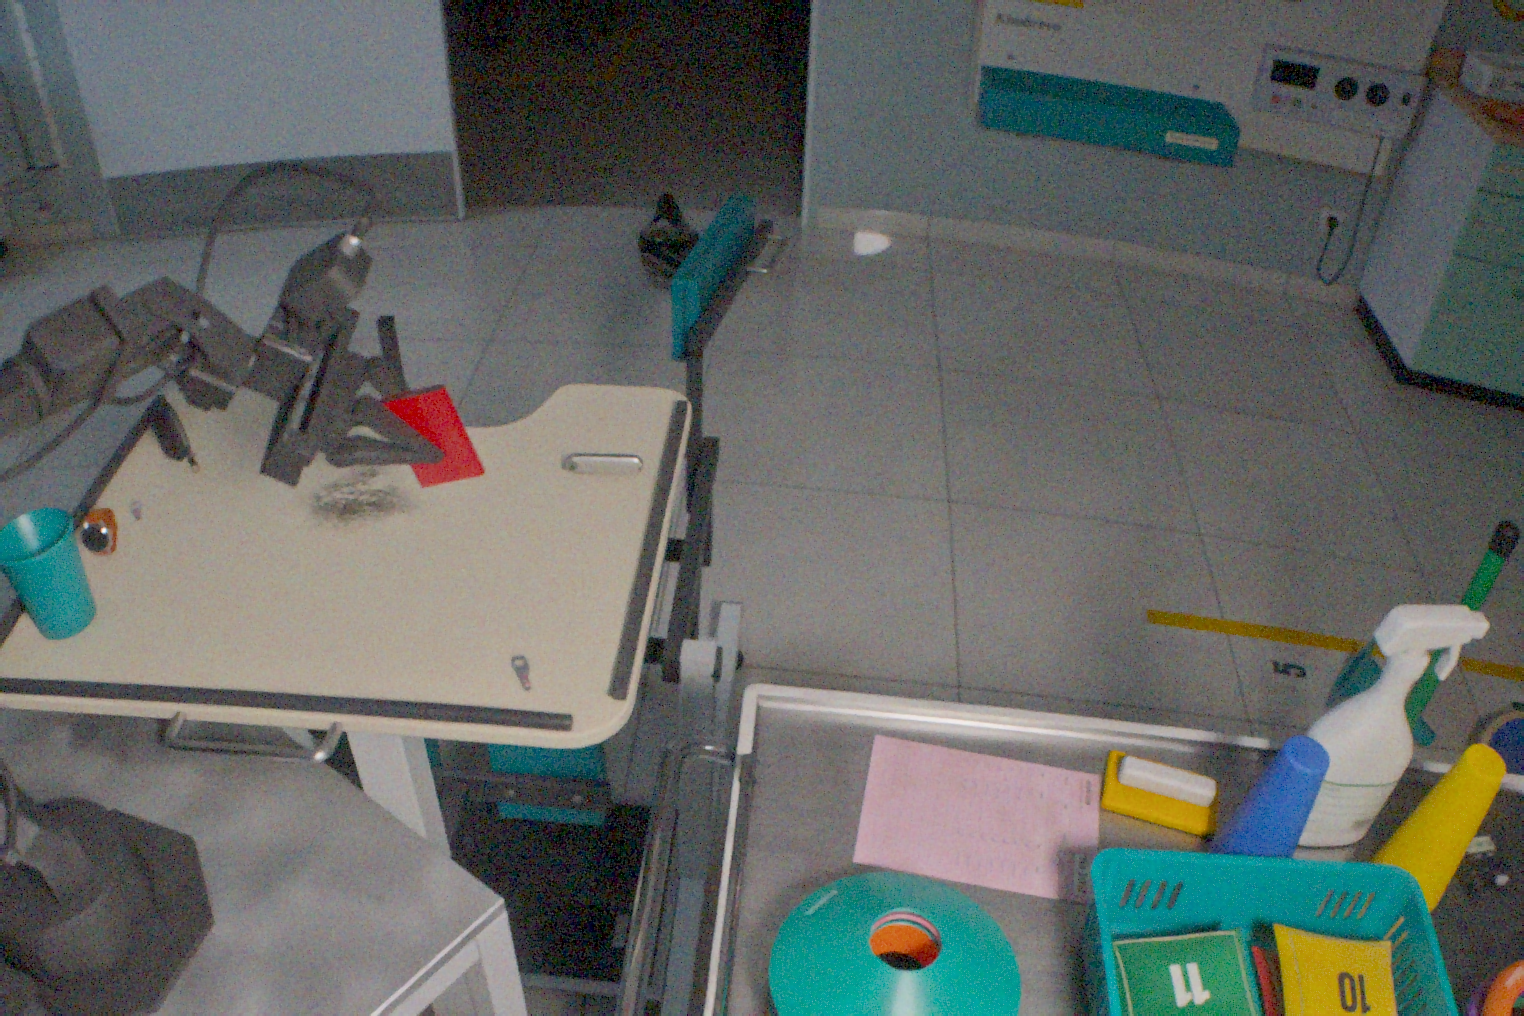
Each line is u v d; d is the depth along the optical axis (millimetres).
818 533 2644
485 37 4716
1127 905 976
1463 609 850
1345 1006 877
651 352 3116
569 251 3504
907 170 3396
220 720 983
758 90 4457
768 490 2738
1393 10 2639
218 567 1083
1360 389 3114
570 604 1037
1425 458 2913
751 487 2746
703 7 5326
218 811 978
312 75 3264
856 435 2873
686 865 1956
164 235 3779
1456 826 920
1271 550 2634
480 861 2000
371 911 917
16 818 732
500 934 947
